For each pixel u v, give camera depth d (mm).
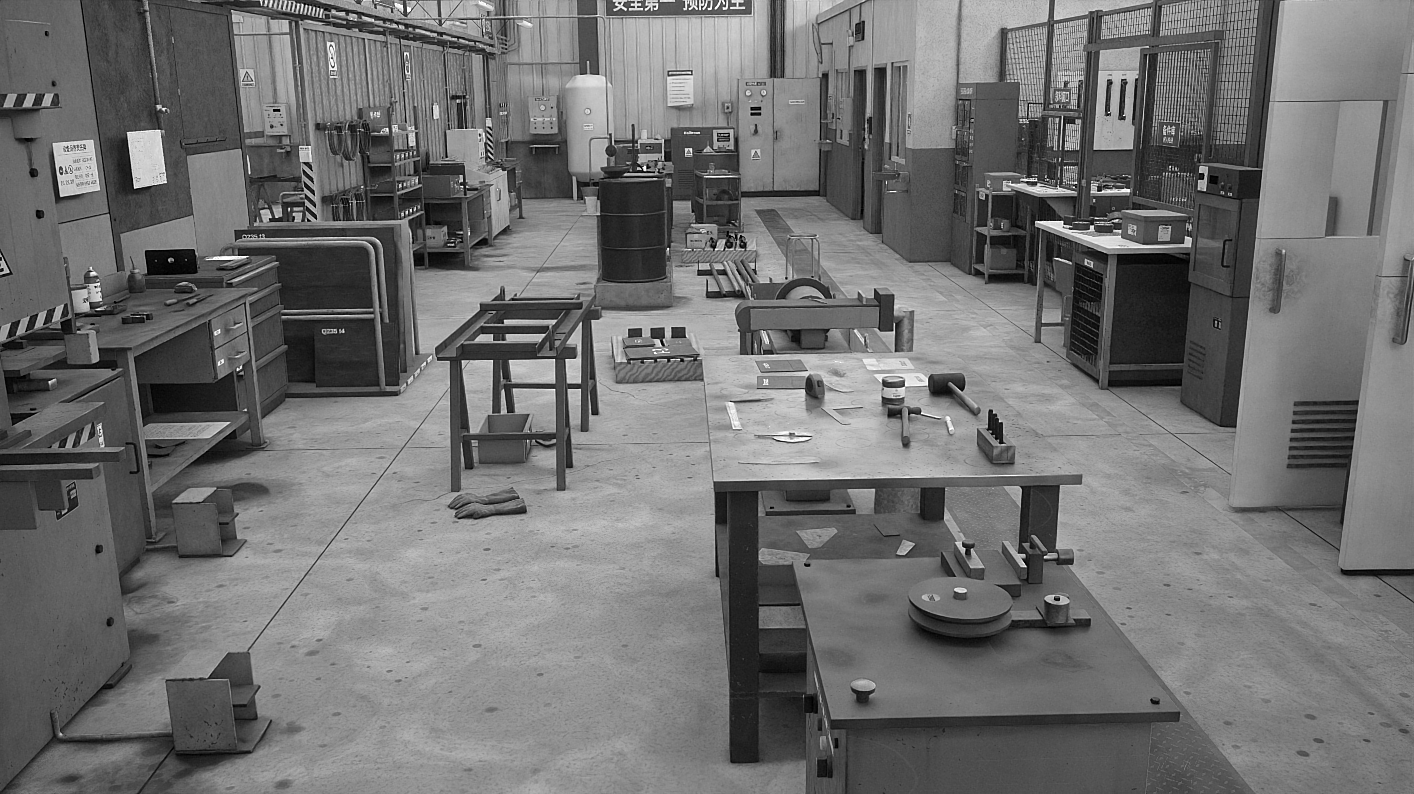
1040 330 8722
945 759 1952
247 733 3517
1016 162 11870
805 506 5308
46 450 3049
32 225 3478
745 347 8324
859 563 2514
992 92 11507
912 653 2111
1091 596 4406
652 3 20378
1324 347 5078
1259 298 5019
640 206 10287
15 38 3292
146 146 6588
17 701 3307
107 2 6323
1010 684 1998
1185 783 3221
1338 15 4740
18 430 3457
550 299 6735
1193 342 6863
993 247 11502
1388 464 4444
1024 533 3225
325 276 7646
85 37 6082
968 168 11860
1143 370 7436
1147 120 8505
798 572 2471
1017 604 2305
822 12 19771
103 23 6275
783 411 3742
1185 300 7331
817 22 20494
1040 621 2200
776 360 4431
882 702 1945
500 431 6419
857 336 6346
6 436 3390
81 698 3656
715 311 10156
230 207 8005
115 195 6375
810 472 3145
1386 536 4514
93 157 5989
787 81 20286
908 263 12764
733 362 4421
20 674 3324
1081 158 9897
